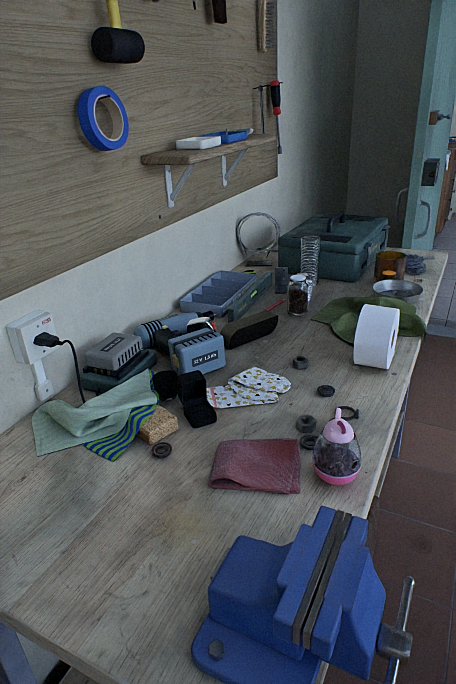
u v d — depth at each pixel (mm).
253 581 506
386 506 1795
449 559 1582
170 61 1119
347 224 1611
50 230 888
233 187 1508
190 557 622
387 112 2567
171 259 1293
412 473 1938
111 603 572
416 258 1485
